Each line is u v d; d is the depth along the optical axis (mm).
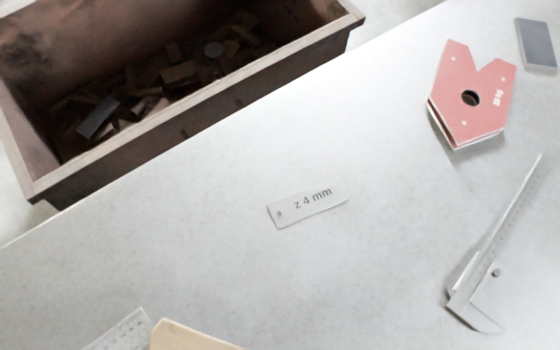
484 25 602
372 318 434
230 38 1394
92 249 455
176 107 855
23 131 943
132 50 1300
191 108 859
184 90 1311
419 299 443
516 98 551
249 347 420
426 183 497
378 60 568
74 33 1117
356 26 979
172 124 864
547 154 518
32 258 448
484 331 424
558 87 562
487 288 449
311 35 942
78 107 1246
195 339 382
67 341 415
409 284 449
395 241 468
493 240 466
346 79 553
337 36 966
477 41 589
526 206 484
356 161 506
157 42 1338
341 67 561
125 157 896
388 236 470
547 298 445
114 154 826
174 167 497
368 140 518
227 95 899
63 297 432
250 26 1373
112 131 1219
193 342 381
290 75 1032
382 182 496
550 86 562
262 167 500
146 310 431
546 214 485
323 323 431
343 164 504
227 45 1338
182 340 381
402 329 430
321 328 429
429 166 506
